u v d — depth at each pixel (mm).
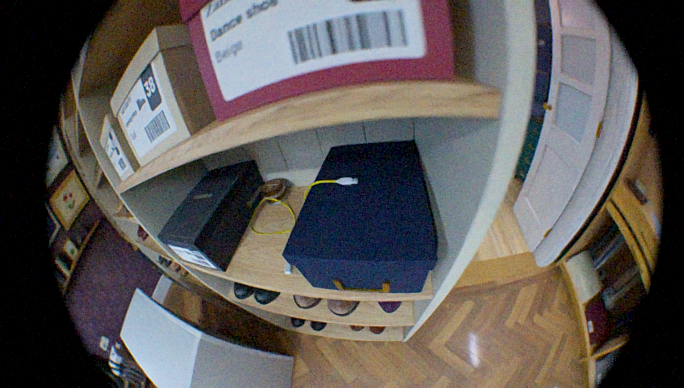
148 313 368
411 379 672
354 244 239
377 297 293
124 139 149
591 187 442
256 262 383
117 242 725
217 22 70
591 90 282
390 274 242
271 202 521
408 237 232
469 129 133
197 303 1143
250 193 506
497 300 882
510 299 848
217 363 358
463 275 1097
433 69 89
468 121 132
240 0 61
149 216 323
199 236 305
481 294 955
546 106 700
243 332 978
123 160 165
